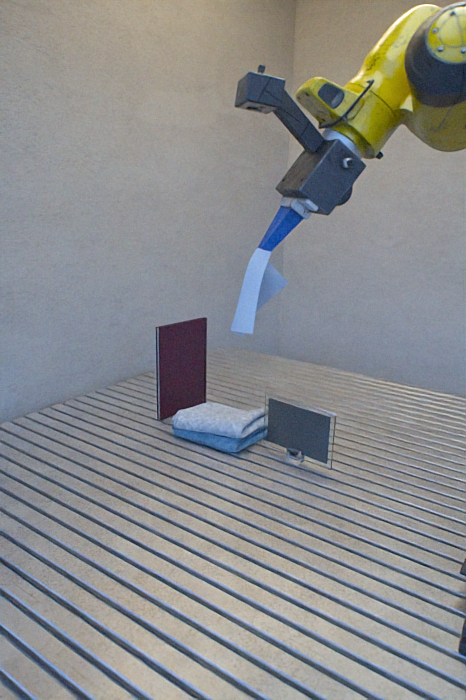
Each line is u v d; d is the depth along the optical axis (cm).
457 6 52.6
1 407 136.2
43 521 86.5
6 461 105.8
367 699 56.7
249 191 213.9
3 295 131.1
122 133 153.5
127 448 113.9
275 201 232.3
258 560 78.4
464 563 71.8
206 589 72.2
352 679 59.0
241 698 56.5
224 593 71.6
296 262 243.8
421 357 220.0
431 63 53.0
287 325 254.0
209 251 198.6
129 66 151.3
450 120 58.8
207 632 65.6
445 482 101.8
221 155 194.4
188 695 56.7
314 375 164.0
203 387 137.0
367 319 230.0
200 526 86.2
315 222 234.1
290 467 106.2
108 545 80.9
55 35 130.4
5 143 124.6
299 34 220.0
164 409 127.4
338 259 231.7
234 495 95.5
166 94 165.5
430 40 52.8
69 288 147.5
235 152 201.3
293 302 249.3
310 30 217.1
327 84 62.4
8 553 78.5
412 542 83.5
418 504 94.1
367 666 61.6
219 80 185.8
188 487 97.8
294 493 96.7
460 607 70.1
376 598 72.0
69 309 148.8
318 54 217.3
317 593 73.1
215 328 210.9
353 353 237.3
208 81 181.1
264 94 61.4
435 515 90.8
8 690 56.7
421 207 207.1
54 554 78.6
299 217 67.6
